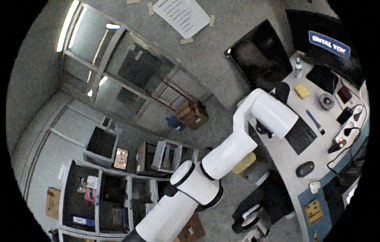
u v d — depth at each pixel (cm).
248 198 77.3
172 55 40.0
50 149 61.9
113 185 107.4
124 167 149.2
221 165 20.5
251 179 97.5
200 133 193.1
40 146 45.8
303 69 33.3
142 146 182.9
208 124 188.1
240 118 20.7
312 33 12.8
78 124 125.3
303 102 31.9
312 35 13.5
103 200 83.6
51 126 74.3
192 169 21.8
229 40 37.6
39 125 53.6
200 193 19.5
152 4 22.1
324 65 16.7
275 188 62.0
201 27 32.2
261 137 45.4
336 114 14.9
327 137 17.7
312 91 28.0
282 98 15.9
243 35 35.6
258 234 25.3
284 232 32.6
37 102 49.7
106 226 64.8
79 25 60.3
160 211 16.2
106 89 224.3
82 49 91.5
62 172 53.4
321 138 20.3
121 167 145.0
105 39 193.4
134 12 22.7
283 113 14.4
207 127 186.8
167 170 117.5
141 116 221.3
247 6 24.0
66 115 109.0
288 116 13.6
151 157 219.1
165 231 12.6
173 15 27.1
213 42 38.0
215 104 195.5
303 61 33.3
